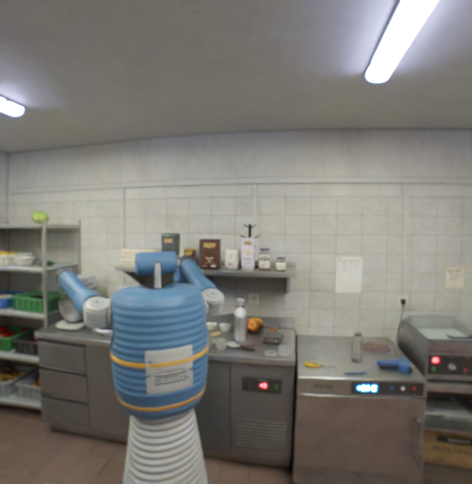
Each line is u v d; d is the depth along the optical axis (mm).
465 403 1902
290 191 2364
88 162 2677
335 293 2307
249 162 2417
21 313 2297
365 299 2270
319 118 2086
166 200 2542
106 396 2028
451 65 1292
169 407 1234
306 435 1642
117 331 1234
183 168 2513
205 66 1391
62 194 2731
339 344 2122
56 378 2104
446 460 1728
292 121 2168
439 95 1600
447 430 1655
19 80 1439
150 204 2567
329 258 2317
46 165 2765
